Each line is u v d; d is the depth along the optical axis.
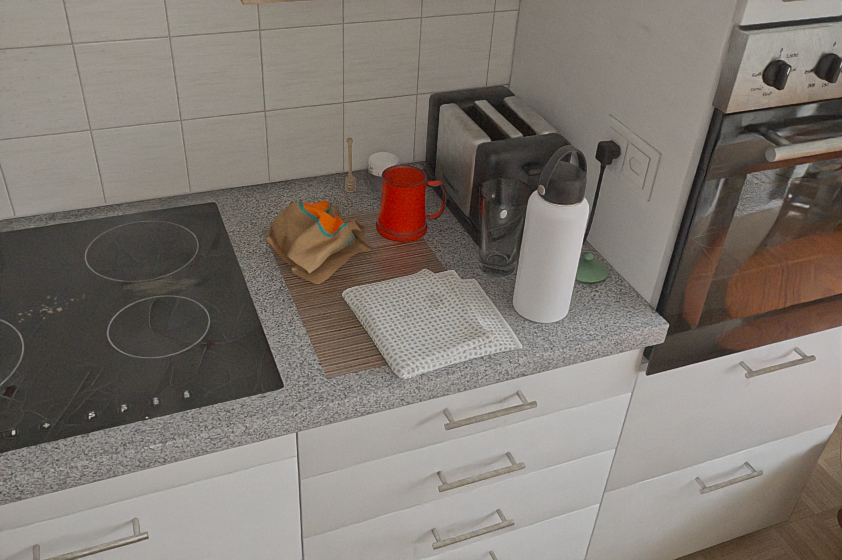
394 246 1.423
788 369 1.580
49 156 1.391
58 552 1.129
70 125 1.374
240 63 1.421
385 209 1.416
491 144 1.354
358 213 1.504
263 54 1.427
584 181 1.153
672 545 1.834
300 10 1.407
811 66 1.107
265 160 1.547
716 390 1.527
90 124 1.385
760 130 1.142
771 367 1.489
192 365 1.148
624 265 1.381
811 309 1.454
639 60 1.245
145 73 1.371
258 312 1.258
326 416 1.118
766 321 1.423
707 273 1.283
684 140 1.181
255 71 1.439
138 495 1.124
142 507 1.140
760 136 1.149
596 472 1.536
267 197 1.534
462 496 1.417
